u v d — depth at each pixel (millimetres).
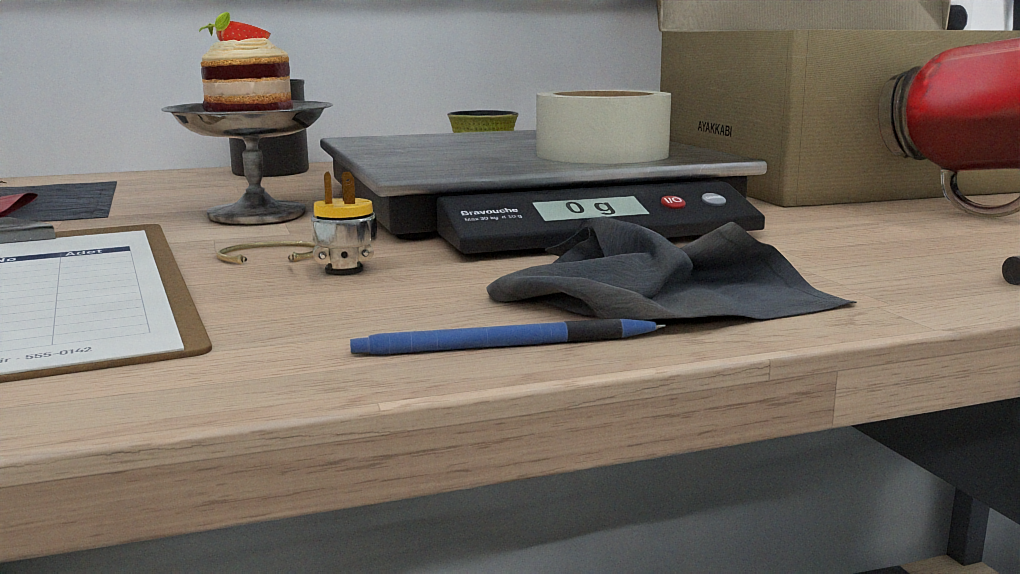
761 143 771
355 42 1036
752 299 479
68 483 313
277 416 338
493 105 1106
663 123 692
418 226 626
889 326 439
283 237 647
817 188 753
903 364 423
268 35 694
